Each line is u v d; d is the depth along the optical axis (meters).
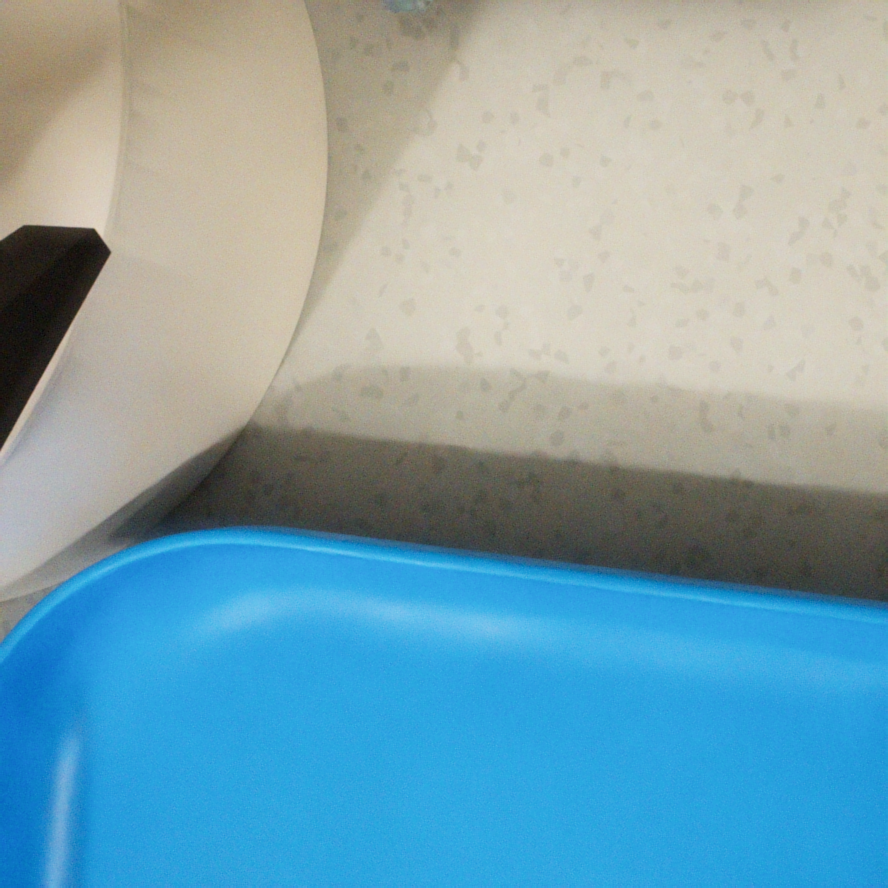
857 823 0.249
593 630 0.257
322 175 0.268
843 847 0.249
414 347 0.267
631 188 0.258
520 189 0.263
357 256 0.269
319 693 0.268
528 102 0.262
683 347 0.257
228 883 0.272
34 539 0.245
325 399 0.270
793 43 0.253
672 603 0.250
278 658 0.270
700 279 0.256
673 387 0.257
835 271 0.251
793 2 0.253
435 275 0.266
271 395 0.272
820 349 0.252
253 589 0.269
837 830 0.249
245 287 0.251
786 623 0.247
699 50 0.256
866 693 0.248
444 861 0.264
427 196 0.266
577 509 0.261
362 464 0.269
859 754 0.249
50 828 0.276
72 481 0.237
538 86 0.262
